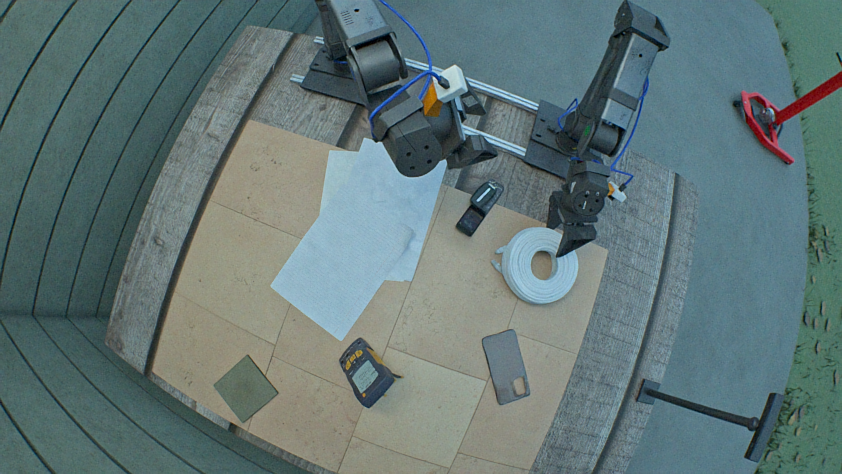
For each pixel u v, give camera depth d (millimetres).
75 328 826
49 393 488
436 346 765
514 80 1712
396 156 412
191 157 840
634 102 523
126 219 1083
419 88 874
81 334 825
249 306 775
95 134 794
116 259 1073
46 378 511
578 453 718
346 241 802
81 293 911
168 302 773
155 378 737
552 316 777
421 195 823
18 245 586
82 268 897
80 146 749
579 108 685
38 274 688
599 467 709
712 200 1618
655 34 448
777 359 1440
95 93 727
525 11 1807
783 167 1683
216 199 819
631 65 498
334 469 711
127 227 1091
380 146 842
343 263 791
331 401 741
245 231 806
